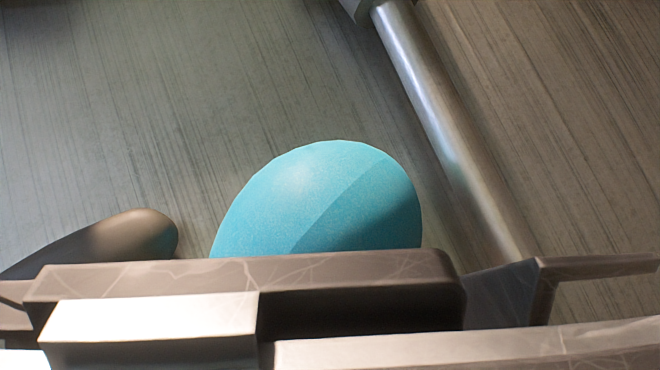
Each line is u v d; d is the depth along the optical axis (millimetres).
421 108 171
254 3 214
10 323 59
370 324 61
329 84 204
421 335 58
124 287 58
